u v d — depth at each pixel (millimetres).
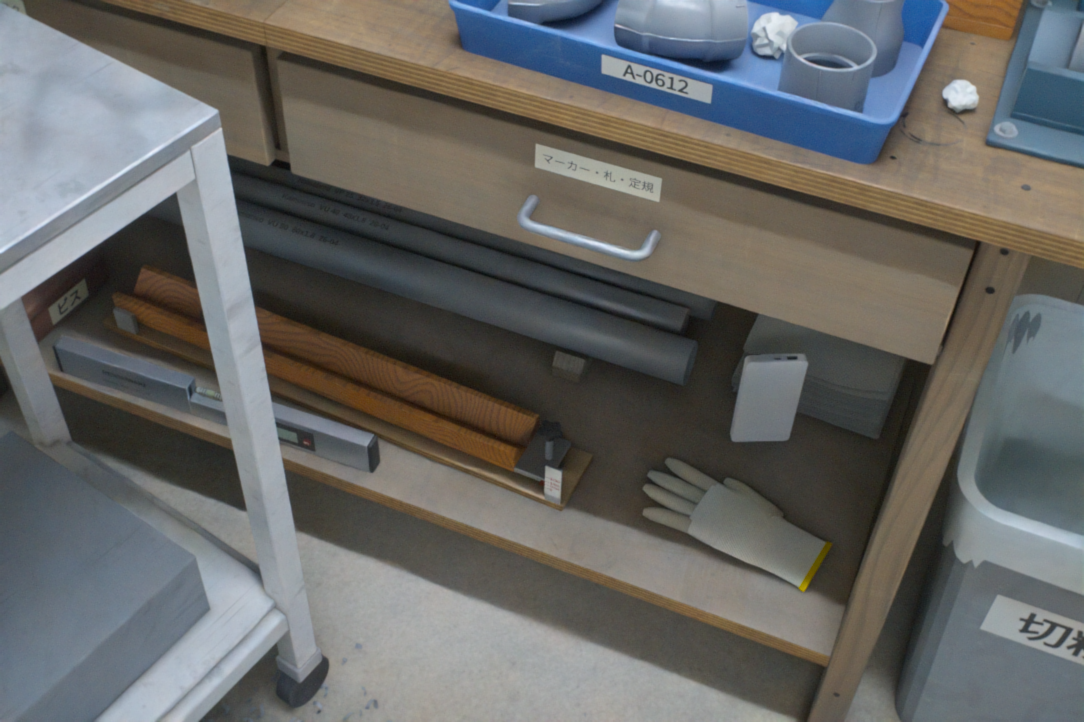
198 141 972
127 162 926
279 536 1331
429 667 1617
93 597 1298
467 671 1614
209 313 1108
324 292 1795
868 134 939
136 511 1499
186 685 1345
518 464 1547
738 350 1740
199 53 1146
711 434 1634
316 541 1745
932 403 1105
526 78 1029
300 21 1077
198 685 1362
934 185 948
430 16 1088
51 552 1334
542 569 1724
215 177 1003
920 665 1483
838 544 1521
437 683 1601
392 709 1575
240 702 1575
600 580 1493
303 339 1657
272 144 1204
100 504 1379
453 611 1674
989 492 1634
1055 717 1431
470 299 1696
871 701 1602
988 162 970
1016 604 1318
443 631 1653
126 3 1124
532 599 1691
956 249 970
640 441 1622
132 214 947
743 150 972
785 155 968
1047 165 969
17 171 915
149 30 1152
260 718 1561
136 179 933
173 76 1179
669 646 1648
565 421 1642
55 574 1316
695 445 1621
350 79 1097
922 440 1139
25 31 1040
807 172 962
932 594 1409
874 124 927
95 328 1732
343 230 1810
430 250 1773
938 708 1512
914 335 1040
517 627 1661
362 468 1573
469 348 1727
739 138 981
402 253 1737
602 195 1072
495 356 1718
